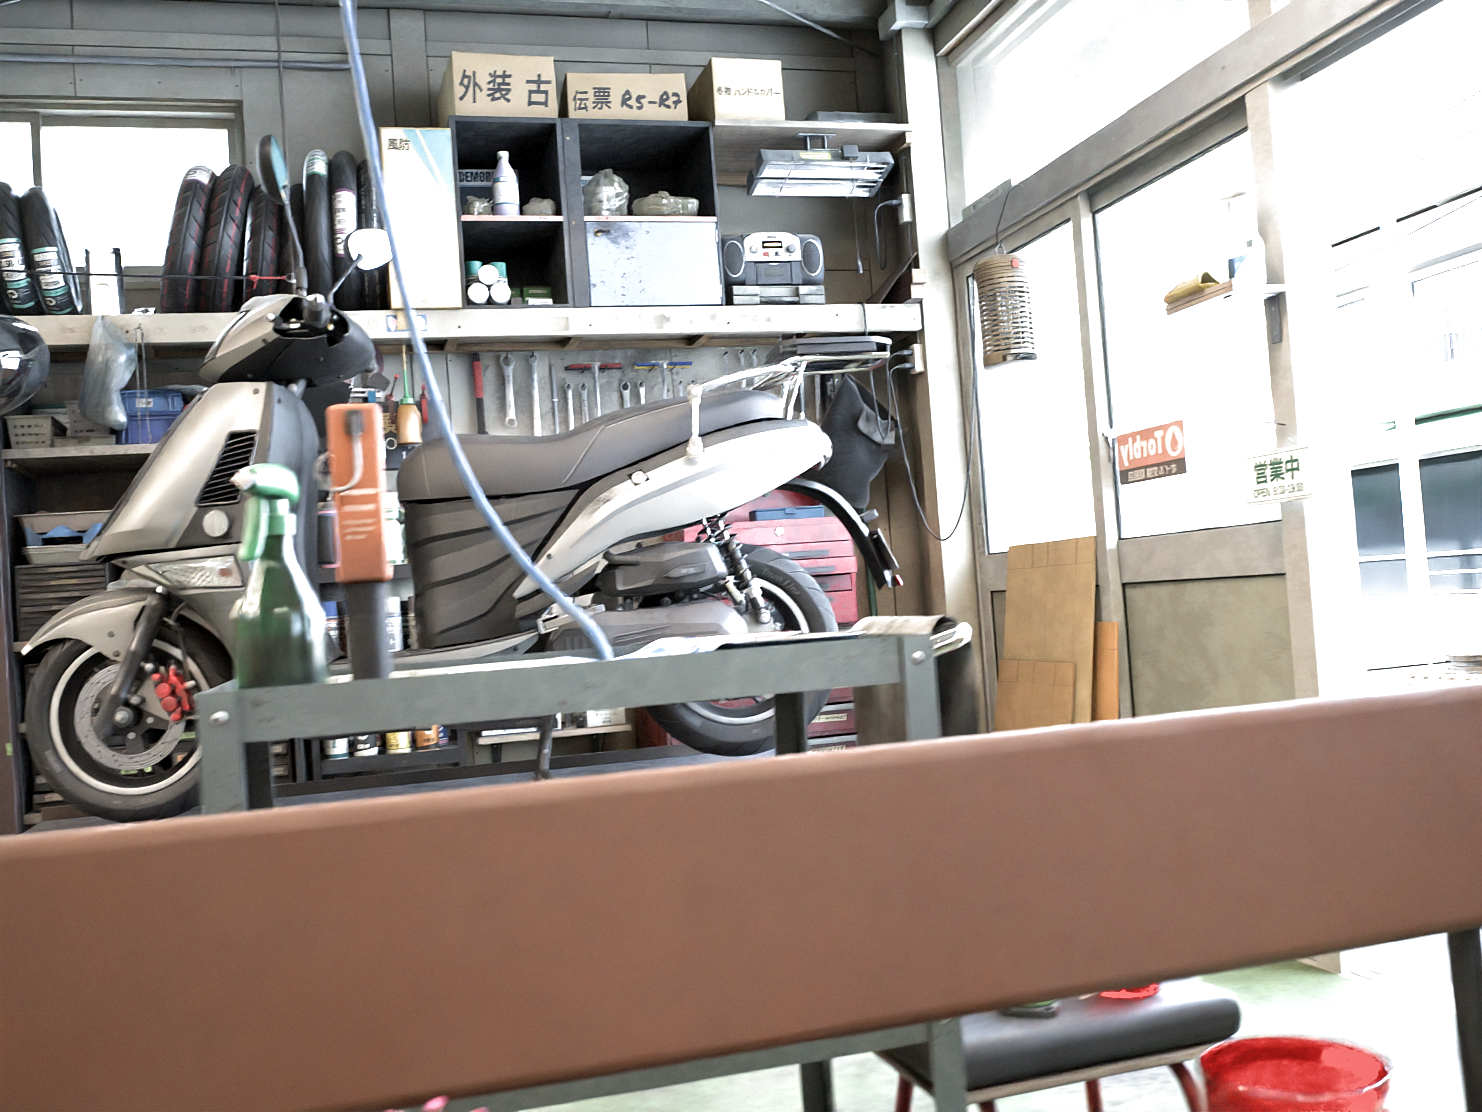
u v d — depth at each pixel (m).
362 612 1.151
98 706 3.668
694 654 1.157
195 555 2.790
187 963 0.729
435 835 0.770
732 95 4.163
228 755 1.050
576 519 2.931
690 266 4.090
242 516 2.796
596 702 1.133
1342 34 2.625
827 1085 1.568
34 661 3.811
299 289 2.875
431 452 2.971
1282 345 2.859
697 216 4.320
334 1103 0.743
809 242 4.243
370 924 0.756
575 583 2.920
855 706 1.500
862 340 3.113
